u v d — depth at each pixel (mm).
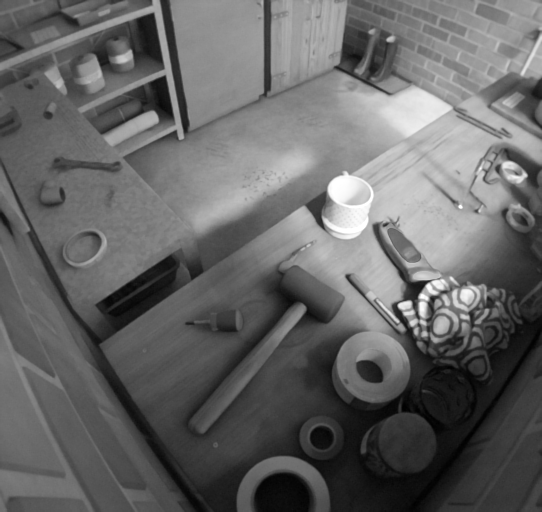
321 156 2190
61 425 244
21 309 341
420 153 864
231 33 1976
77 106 1700
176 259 924
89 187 831
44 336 361
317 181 2064
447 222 736
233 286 652
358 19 2743
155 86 2309
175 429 512
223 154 2204
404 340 590
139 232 749
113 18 1511
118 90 1780
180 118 2288
